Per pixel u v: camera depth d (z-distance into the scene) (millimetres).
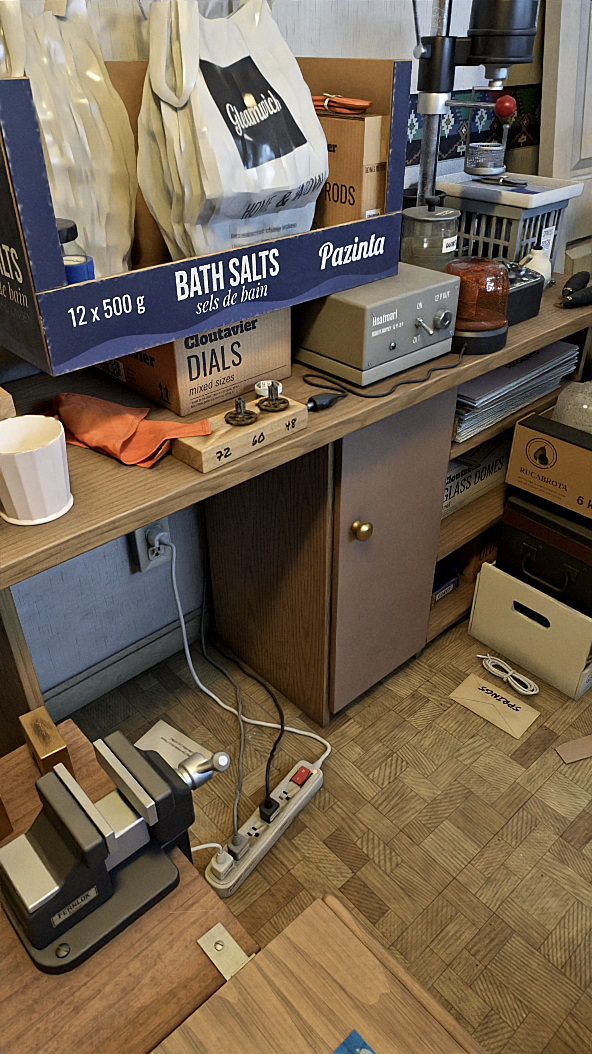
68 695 1428
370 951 428
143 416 939
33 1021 416
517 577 1498
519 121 1644
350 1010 402
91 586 1361
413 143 1448
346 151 972
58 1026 414
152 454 869
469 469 1505
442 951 1073
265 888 1154
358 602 1272
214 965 440
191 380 938
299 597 1289
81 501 785
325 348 1037
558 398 1489
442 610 1613
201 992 428
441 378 1063
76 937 444
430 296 1029
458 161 1561
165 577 1484
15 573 705
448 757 1359
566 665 1453
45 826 447
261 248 877
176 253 924
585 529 1350
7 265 733
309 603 1272
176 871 478
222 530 1407
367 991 409
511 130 1638
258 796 1293
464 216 1423
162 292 807
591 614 1388
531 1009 1008
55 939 443
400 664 1490
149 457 863
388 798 1287
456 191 1408
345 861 1190
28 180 662
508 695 1480
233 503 1334
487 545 1665
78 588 1342
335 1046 387
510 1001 1017
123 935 455
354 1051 385
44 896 420
